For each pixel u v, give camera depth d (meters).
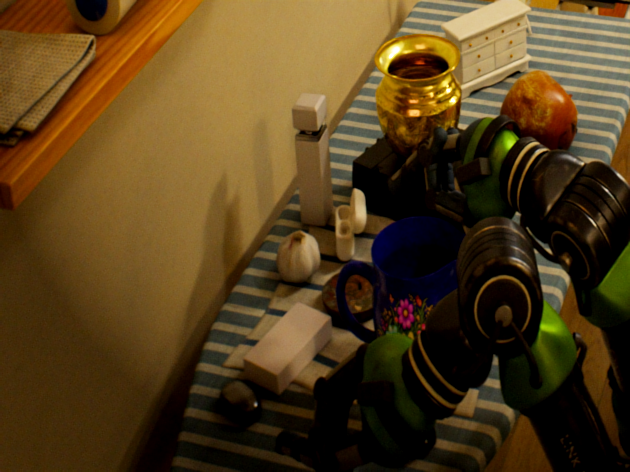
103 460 1.455
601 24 2.102
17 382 1.296
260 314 1.590
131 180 1.468
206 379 1.506
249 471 1.393
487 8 1.974
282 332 1.524
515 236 1.217
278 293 1.617
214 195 1.655
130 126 1.457
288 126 1.848
